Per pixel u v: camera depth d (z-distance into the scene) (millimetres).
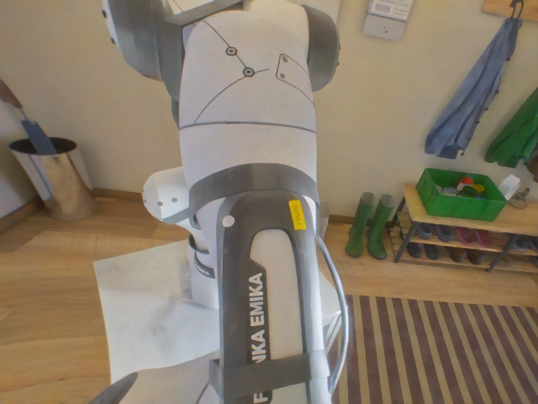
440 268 2171
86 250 1778
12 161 1781
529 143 1769
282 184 228
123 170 2002
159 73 321
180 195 545
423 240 2020
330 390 356
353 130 1871
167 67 289
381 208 2067
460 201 1814
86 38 1534
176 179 550
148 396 261
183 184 549
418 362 1609
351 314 1754
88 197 1906
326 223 1981
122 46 311
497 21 1528
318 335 215
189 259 781
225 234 209
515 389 1601
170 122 1805
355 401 1413
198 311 757
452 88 1730
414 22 1518
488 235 2147
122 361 651
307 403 205
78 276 1652
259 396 195
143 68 321
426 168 1991
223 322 200
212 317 752
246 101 245
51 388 1314
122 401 254
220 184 228
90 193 1913
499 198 1910
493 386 1588
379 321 1753
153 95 1703
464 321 1858
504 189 2016
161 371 283
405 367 1576
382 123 1849
